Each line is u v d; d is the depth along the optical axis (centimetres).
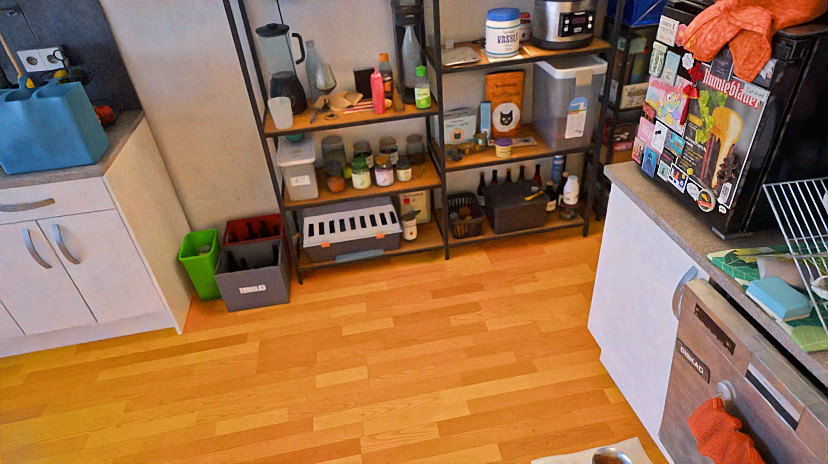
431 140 271.8
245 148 261.8
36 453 198.7
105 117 216.4
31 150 188.9
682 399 145.5
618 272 175.5
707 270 126.5
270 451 191.1
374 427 195.9
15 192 193.1
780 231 133.7
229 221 278.9
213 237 264.8
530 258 272.6
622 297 175.6
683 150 139.8
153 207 234.8
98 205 201.4
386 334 234.7
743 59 111.7
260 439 195.4
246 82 205.9
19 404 218.4
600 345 199.3
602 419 192.3
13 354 241.3
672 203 147.6
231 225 280.5
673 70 138.0
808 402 99.3
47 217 200.6
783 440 107.8
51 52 218.9
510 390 205.3
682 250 138.8
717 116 125.6
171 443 197.2
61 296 221.3
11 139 185.3
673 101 140.8
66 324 229.7
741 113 118.1
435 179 253.1
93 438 201.9
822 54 105.8
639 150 159.6
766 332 134.9
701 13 124.6
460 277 263.8
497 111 260.5
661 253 148.6
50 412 213.7
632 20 232.7
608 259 181.2
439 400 203.7
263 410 205.9
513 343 225.1
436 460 183.4
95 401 216.3
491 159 249.3
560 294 248.4
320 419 200.5
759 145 116.0
